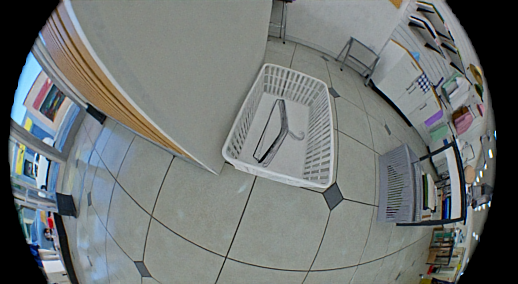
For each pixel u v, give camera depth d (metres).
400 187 0.342
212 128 0.283
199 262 0.329
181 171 0.473
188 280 0.276
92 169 0.383
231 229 0.403
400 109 0.790
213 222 0.408
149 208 0.391
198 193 0.446
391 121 0.767
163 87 0.102
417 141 0.786
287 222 0.423
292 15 0.805
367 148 0.583
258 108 0.613
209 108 0.233
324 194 0.470
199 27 0.095
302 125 0.592
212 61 0.167
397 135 0.699
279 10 0.786
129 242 0.288
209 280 0.294
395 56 0.396
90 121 0.547
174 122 0.147
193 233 0.380
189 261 0.324
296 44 1.115
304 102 0.665
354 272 0.281
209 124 0.260
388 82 0.675
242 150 0.522
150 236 0.337
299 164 0.513
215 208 0.430
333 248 0.366
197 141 0.233
